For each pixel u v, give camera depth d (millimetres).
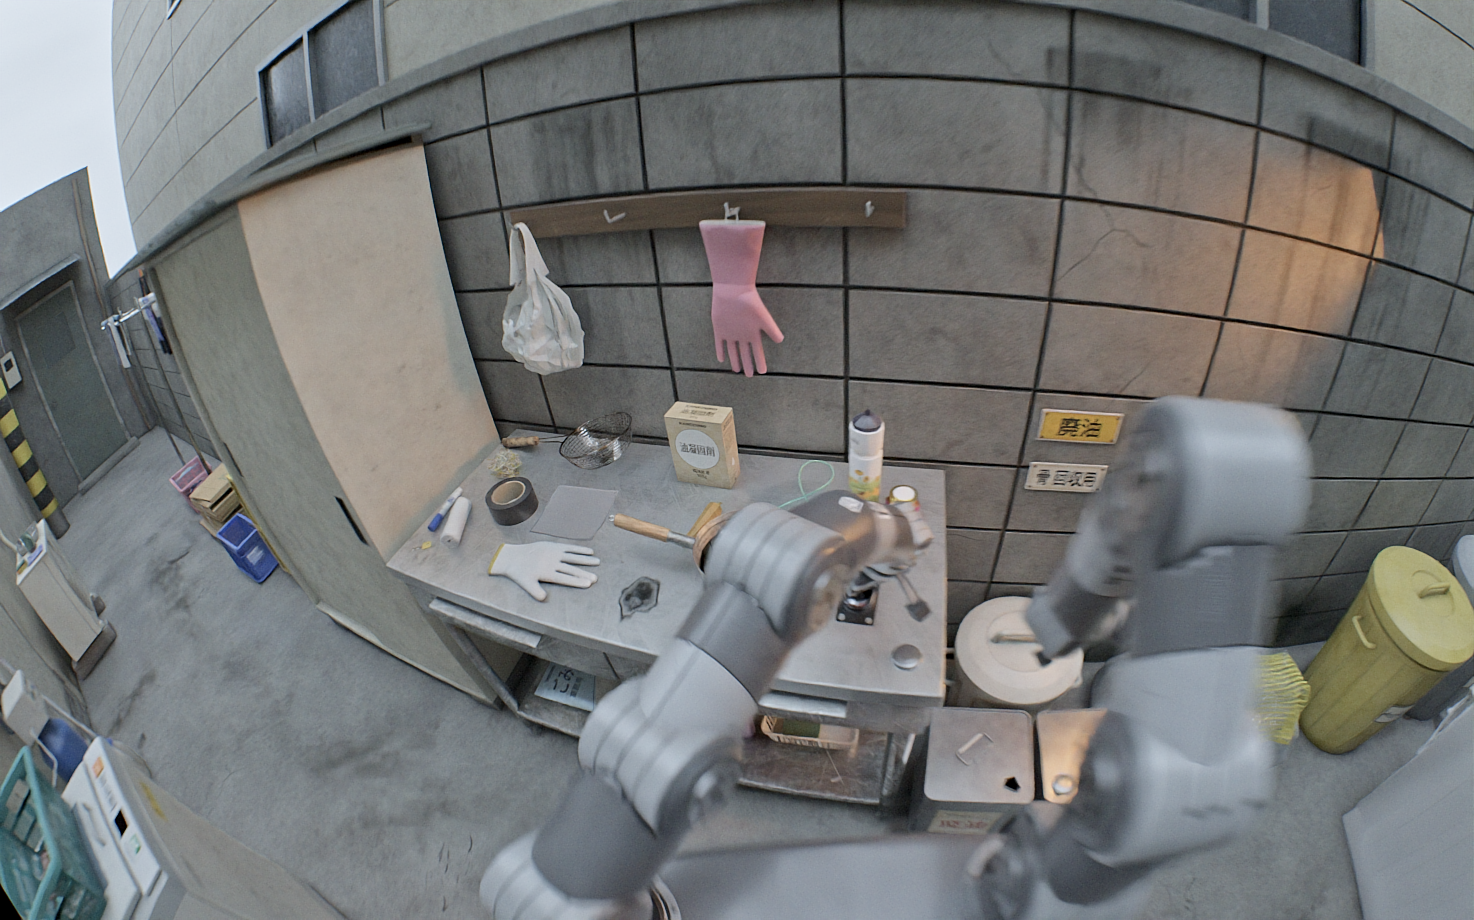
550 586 886
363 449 914
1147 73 712
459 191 1053
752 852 376
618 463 1221
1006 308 989
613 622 824
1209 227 818
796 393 1171
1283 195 741
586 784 271
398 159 912
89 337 1916
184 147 1697
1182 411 216
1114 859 169
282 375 729
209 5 1160
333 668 1347
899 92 827
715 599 345
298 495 969
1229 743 169
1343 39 845
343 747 1088
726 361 1162
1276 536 189
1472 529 937
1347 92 589
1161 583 212
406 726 1232
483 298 1195
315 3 1236
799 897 336
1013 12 715
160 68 1359
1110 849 173
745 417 1228
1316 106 631
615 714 297
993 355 1043
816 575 345
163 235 576
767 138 908
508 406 1363
